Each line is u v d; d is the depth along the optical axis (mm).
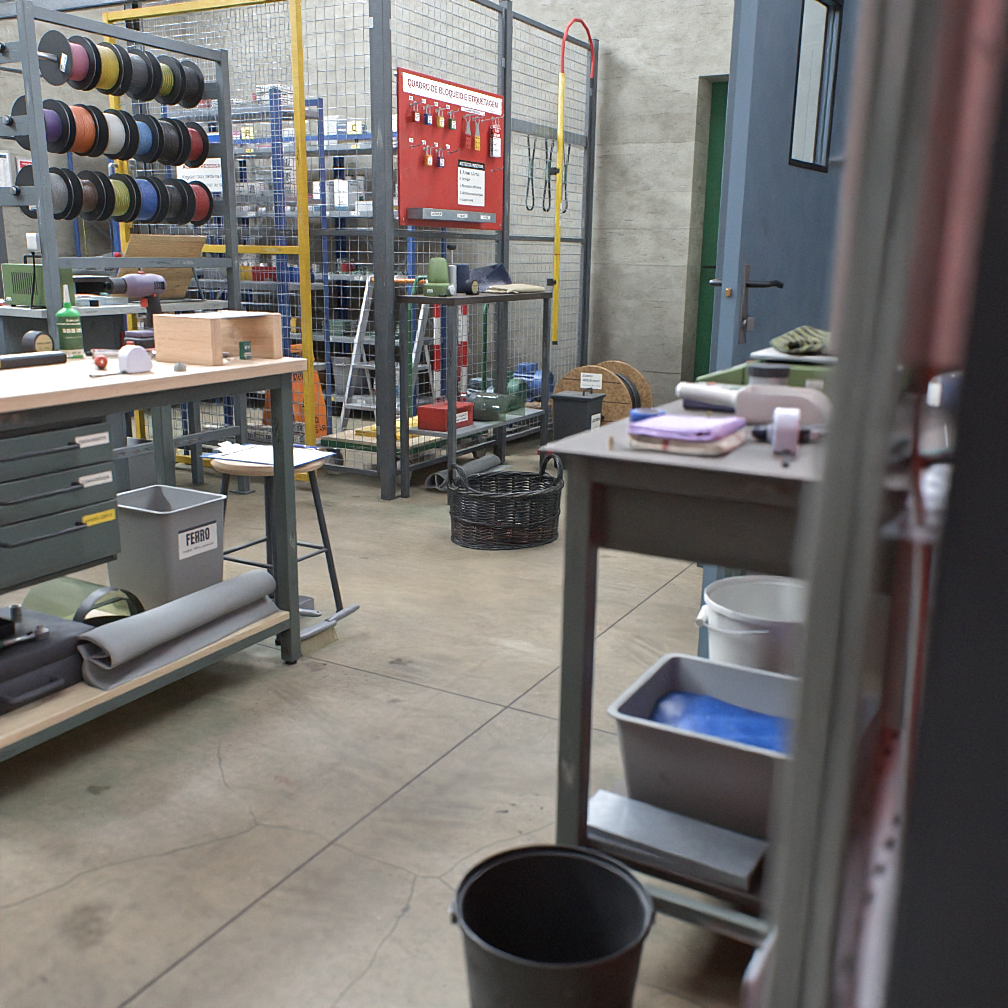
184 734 2424
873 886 934
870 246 393
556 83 6188
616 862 1489
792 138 2755
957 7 398
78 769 2258
